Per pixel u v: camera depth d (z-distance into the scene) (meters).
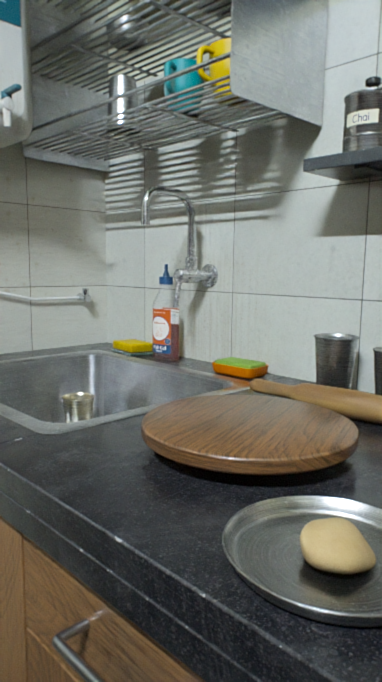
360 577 0.357
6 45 0.972
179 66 0.916
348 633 0.305
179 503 0.469
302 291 0.987
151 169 1.266
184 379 1.058
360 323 0.907
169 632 0.369
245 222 1.071
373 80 0.774
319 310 0.964
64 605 0.532
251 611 0.323
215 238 1.135
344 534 0.365
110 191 1.394
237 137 1.065
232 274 1.110
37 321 1.314
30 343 1.307
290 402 0.687
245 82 0.771
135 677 0.449
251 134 1.039
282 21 0.814
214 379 0.999
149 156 1.267
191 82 0.922
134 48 1.072
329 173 0.831
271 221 1.024
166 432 0.556
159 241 1.270
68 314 1.374
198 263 1.180
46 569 0.554
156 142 1.244
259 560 0.376
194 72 0.921
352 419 0.738
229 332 1.131
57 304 1.348
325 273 0.948
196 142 1.150
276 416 0.621
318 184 0.941
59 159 1.277
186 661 0.358
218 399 0.698
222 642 0.330
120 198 1.366
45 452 0.593
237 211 1.084
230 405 0.669
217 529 0.423
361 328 0.907
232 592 0.342
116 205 1.381
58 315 1.354
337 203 0.918
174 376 1.079
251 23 0.766
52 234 1.316
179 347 1.253
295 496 0.452
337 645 0.295
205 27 0.956
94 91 1.323
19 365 1.154
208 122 0.985
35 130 1.226
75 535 0.454
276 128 0.995
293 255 0.994
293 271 0.997
